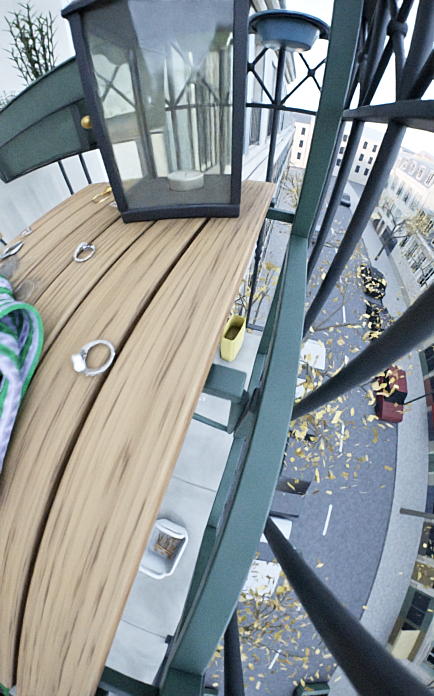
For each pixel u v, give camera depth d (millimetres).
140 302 116
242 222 164
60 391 86
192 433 738
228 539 80
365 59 69
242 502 91
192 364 95
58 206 235
